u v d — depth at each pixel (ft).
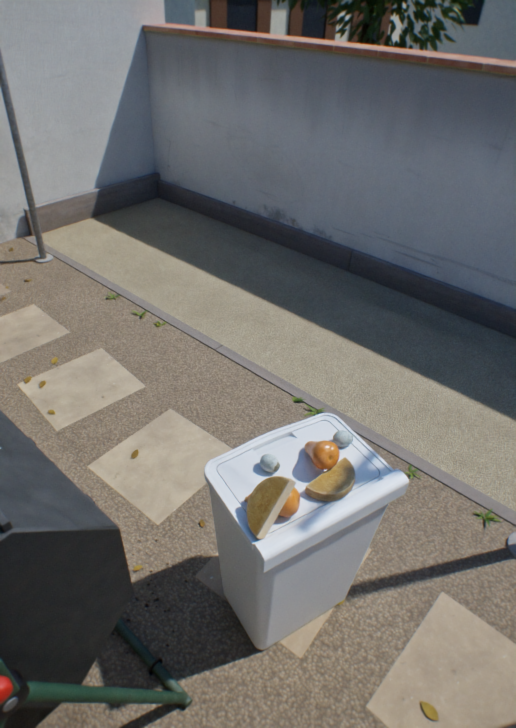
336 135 9.636
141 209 13.235
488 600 5.059
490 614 4.944
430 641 4.720
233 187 12.066
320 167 10.195
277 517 3.608
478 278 8.996
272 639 4.518
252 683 4.393
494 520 5.834
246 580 4.001
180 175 13.147
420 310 9.553
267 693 4.333
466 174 8.344
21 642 2.452
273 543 3.373
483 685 4.426
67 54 10.688
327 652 4.620
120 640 4.645
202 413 7.130
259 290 9.959
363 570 5.290
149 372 7.824
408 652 4.635
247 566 3.820
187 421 6.988
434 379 7.889
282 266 10.825
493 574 5.288
